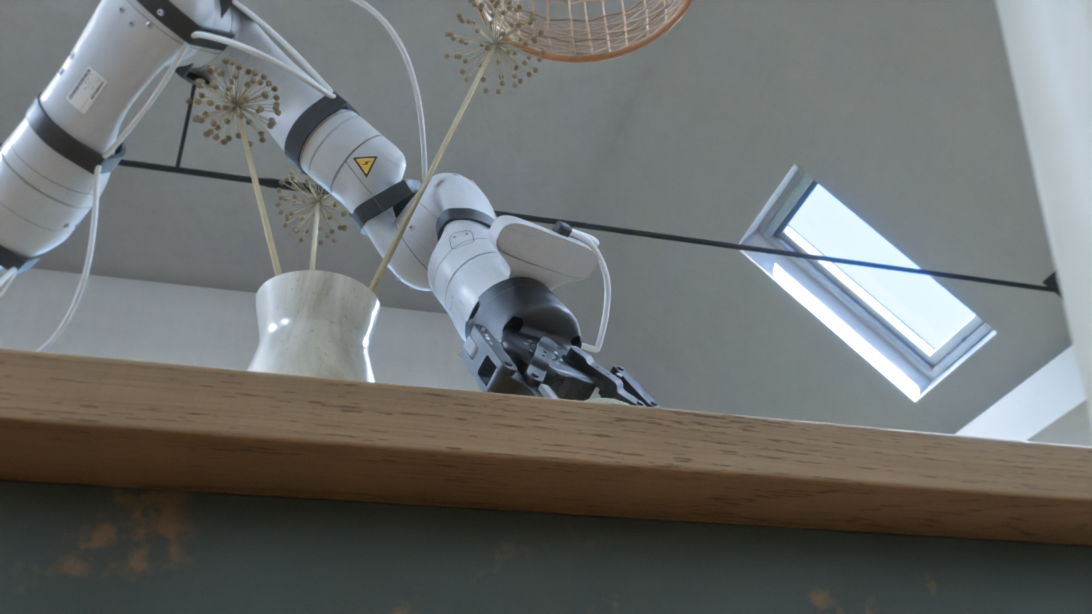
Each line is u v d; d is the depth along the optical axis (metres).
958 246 4.472
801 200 5.156
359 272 6.425
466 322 0.746
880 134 4.435
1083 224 0.153
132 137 5.320
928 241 4.560
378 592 0.503
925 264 4.635
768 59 4.612
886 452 0.559
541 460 0.498
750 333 5.632
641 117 5.318
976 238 4.392
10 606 0.455
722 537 0.574
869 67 4.300
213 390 0.470
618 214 5.835
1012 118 4.007
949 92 4.123
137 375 0.464
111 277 6.332
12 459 0.468
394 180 0.899
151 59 0.883
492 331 0.712
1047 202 0.166
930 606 0.587
